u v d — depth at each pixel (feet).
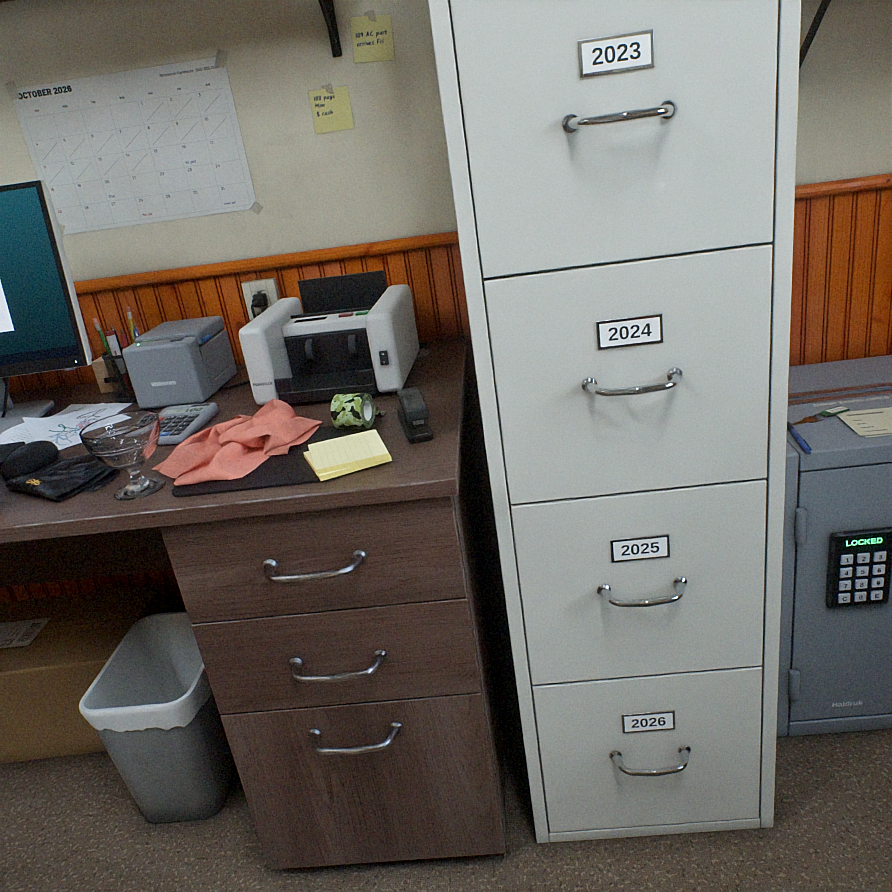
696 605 3.662
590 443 3.355
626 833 4.253
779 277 3.054
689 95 2.810
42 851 4.717
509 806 4.564
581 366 3.221
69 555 5.517
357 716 3.819
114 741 4.474
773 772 4.050
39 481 3.675
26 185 4.245
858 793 4.330
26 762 5.466
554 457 3.386
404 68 4.710
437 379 4.532
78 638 5.446
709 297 3.093
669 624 3.708
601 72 2.783
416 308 5.295
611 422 3.314
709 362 3.197
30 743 5.412
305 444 3.797
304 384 4.460
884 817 4.170
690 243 3.013
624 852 4.184
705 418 3.294
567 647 3.779
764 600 3.664
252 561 3.488
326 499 3.279
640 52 2.753
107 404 4.956
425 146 4.880
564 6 2.711
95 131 4.901
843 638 4.474
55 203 5.083
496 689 4.866
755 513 3.462
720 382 3.229
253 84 4.770
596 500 3.461
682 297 3.096
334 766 3.952
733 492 3.425
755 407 3.267
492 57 2.781
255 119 4.848
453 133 2.884
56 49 4.727
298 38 4.664
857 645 4.490
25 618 5.798
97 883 4.450
